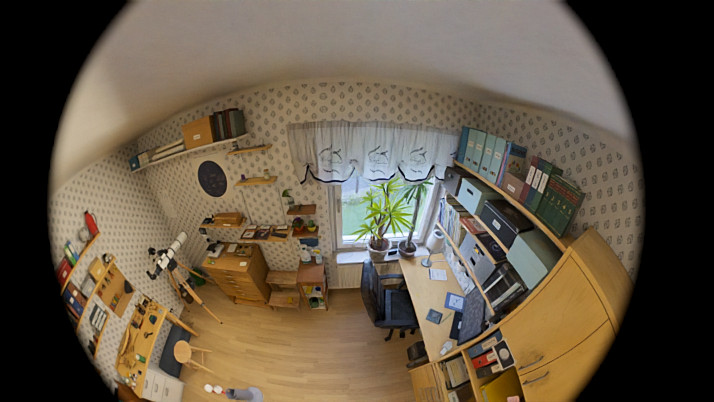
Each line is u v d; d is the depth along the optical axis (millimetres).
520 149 687
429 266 1721
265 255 1916
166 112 713
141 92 222
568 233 382
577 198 266
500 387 280
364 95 1111
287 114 1150
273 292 1946
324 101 1122
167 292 1369
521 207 640
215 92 819
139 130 696
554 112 375
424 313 1267
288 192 1499
